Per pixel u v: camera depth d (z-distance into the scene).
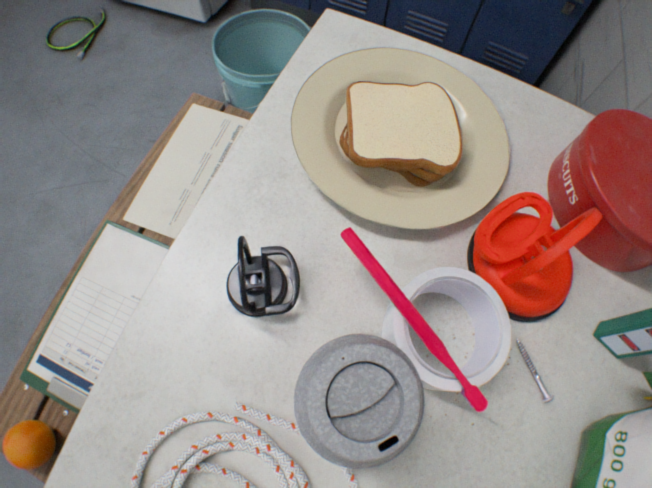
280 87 0.421
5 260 1.040
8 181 1.138
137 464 0.267
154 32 1.429
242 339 0.317
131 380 0.296
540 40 1.104
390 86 0.378
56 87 1.296
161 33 1.428
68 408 0.535
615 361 0.333
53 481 0.259
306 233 0.358
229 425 0.291
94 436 0.277
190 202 0.678
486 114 0.408
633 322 0.292
